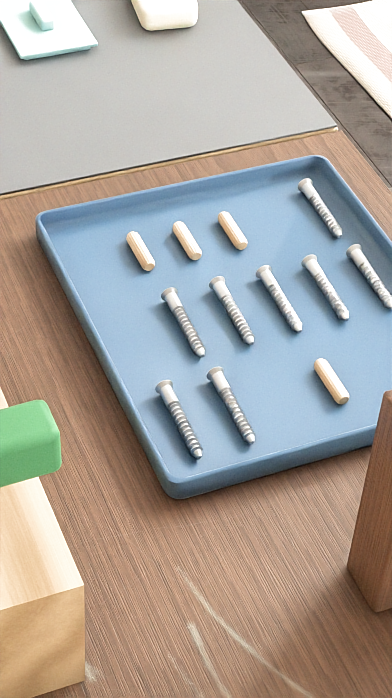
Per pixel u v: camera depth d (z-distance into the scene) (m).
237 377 0.729
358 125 2.229
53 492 0.672
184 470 0.681
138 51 0.959
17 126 0.888
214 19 0.994
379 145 2.193
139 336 0.748
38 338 0.748
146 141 0.883
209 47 0.967
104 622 0.619
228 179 0.839
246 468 0.673
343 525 0.667
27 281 0.781
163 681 0.599
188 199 0.835
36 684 0.585
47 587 0.547
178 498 0.670
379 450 0.582
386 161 2.163
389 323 0.766
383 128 2.227
